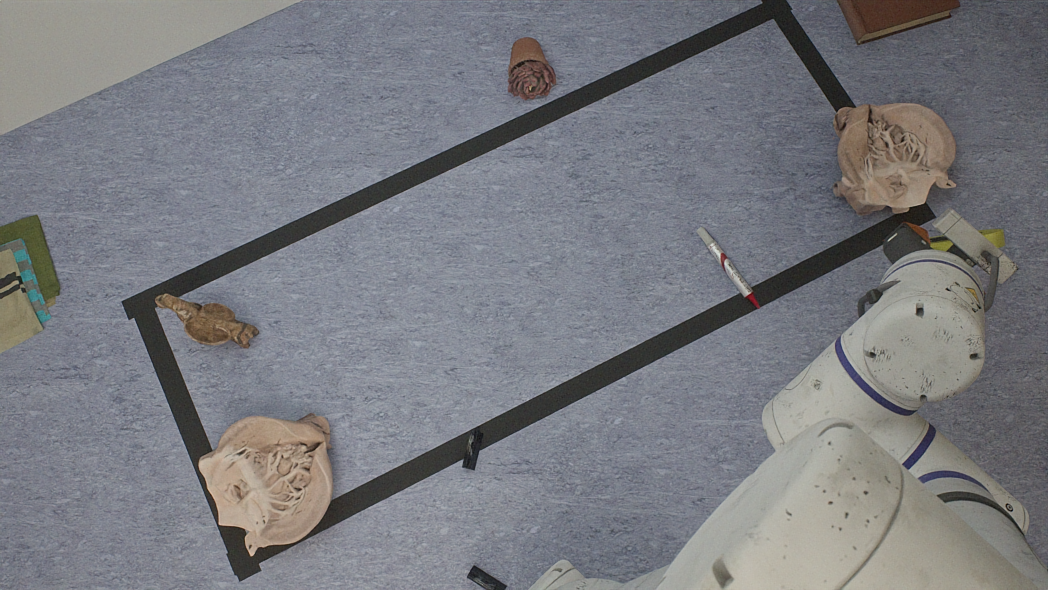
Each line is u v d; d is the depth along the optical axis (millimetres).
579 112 1326
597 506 1172
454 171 1302
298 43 1361
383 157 1309
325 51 1357
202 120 1327
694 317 1240
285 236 1277
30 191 1299
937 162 1236
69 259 1270
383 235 1276
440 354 1229
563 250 1268
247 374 1224
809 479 321
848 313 1240
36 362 1231
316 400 1213
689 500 1173
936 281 817
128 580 1152
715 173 1298
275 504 1133
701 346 1229
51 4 1148
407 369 1224
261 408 1211
